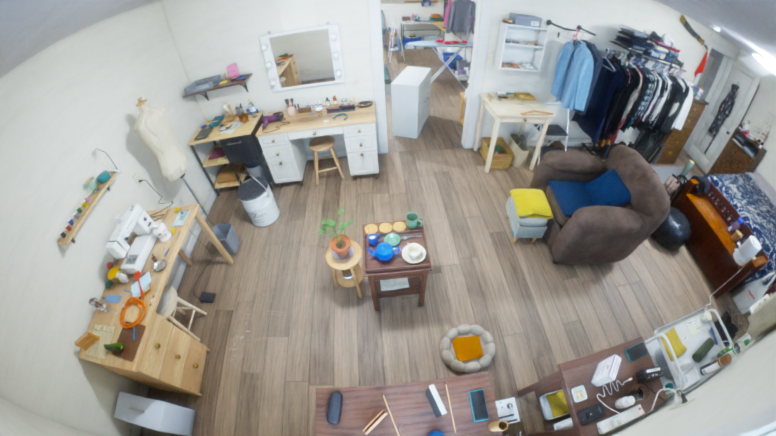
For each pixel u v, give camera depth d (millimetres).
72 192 1175
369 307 2143
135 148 1788
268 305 2152
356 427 1090
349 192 3050
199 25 2090
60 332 951
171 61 2147
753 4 283
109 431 1065
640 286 2087
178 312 2068
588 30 2413
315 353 1890
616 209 1879
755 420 183
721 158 2838
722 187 2127
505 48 2617
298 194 3060
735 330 1496
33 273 832
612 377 937
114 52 1404
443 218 2754
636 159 1938
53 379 795
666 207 1706
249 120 2714
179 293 2199
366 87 2879
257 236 2659
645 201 1798
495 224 2680
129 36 1524
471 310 2092
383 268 1669
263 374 1766
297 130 2584
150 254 1588
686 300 1910
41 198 926
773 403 184
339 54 2537
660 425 634
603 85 2623
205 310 2097
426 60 6290
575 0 2176
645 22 2236
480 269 2343
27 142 793
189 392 1517
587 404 991
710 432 293
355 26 2381
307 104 2840
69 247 1132
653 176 1780
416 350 1899
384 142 3411
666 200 1695
